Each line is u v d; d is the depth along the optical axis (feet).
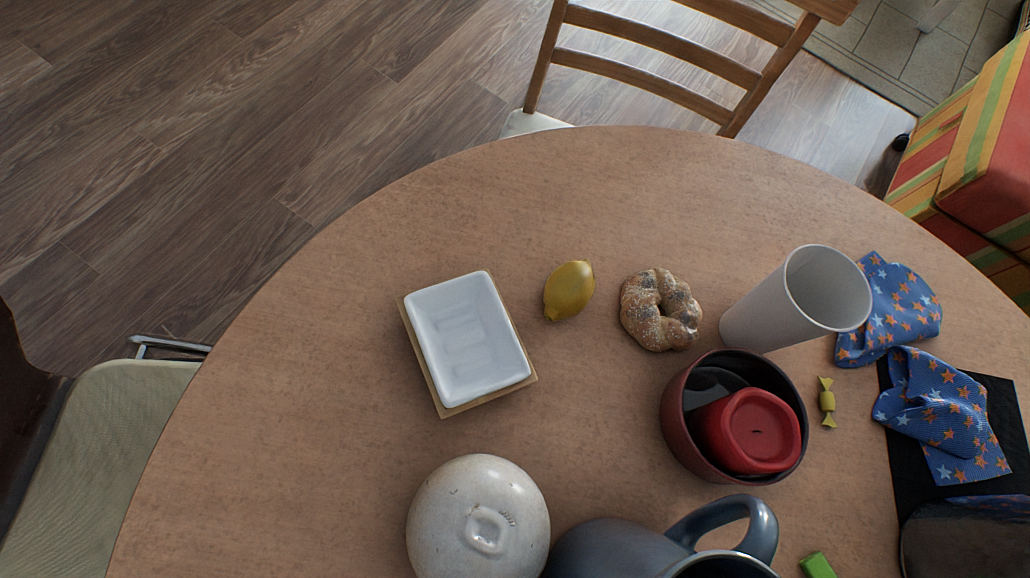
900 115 5.970
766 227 2.104
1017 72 4.224
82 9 4.990
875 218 2.198
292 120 4.843
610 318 1.860
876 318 1.934
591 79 5.536
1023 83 4.142
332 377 1.653
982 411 1.874
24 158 4.350
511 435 1.661
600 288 1.900
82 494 2.237
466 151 2.045
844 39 6.312
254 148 4.679
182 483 1.487
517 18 5.724
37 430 2.312
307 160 4.706
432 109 5.107
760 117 5.662
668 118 5.477
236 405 1.584
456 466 1.426
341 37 5.290
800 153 5.545
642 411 1.749
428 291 1.633
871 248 2.136
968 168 3.949
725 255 2.027
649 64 5.734
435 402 1.547
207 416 1.562
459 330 1.691
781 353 1.900
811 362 1.903
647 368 1.808
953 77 6.322
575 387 1.748
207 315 4.071
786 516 1.683
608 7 5.985
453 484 1.373
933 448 1.826
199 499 1.478
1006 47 4.640
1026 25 6.220
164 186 4.426
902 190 4.801
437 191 1.960
